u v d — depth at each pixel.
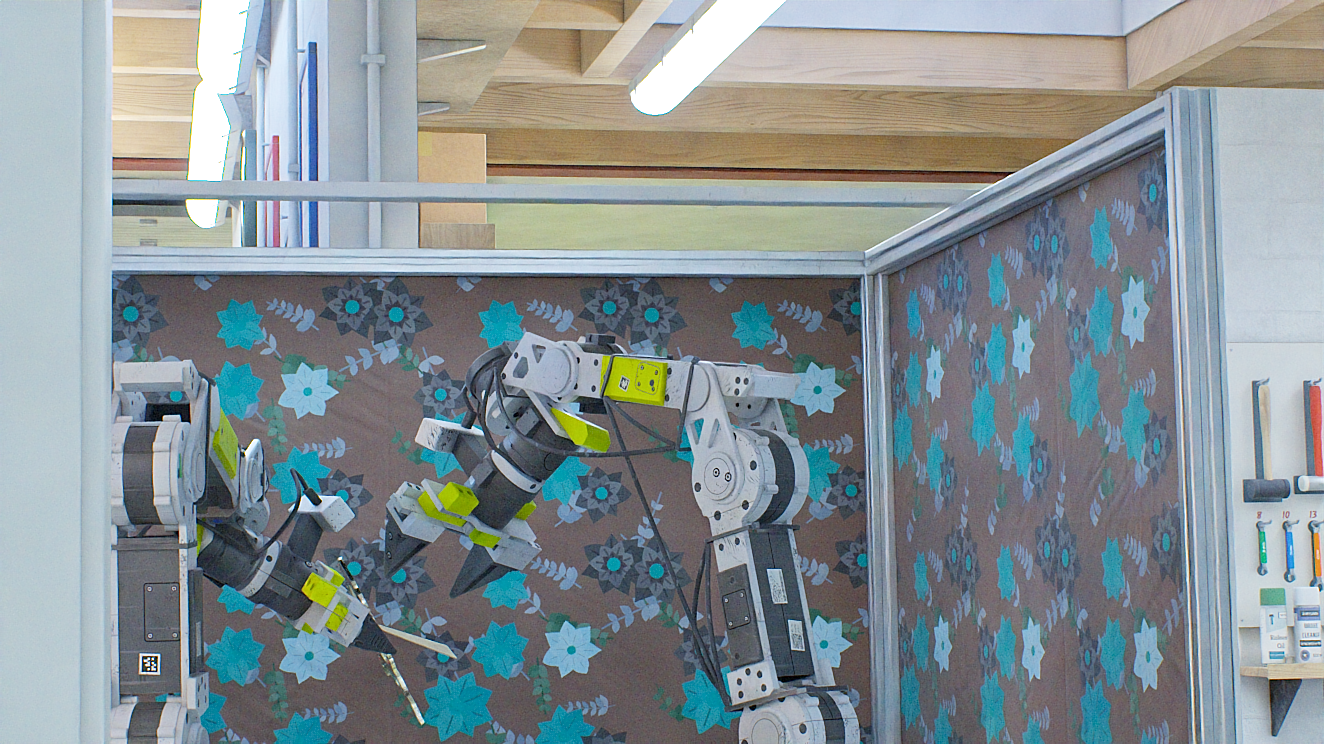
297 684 2.935
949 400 2.838
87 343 1.068
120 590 2.014
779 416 2.196
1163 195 2.212
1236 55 6.652
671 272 3.036
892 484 3.061
